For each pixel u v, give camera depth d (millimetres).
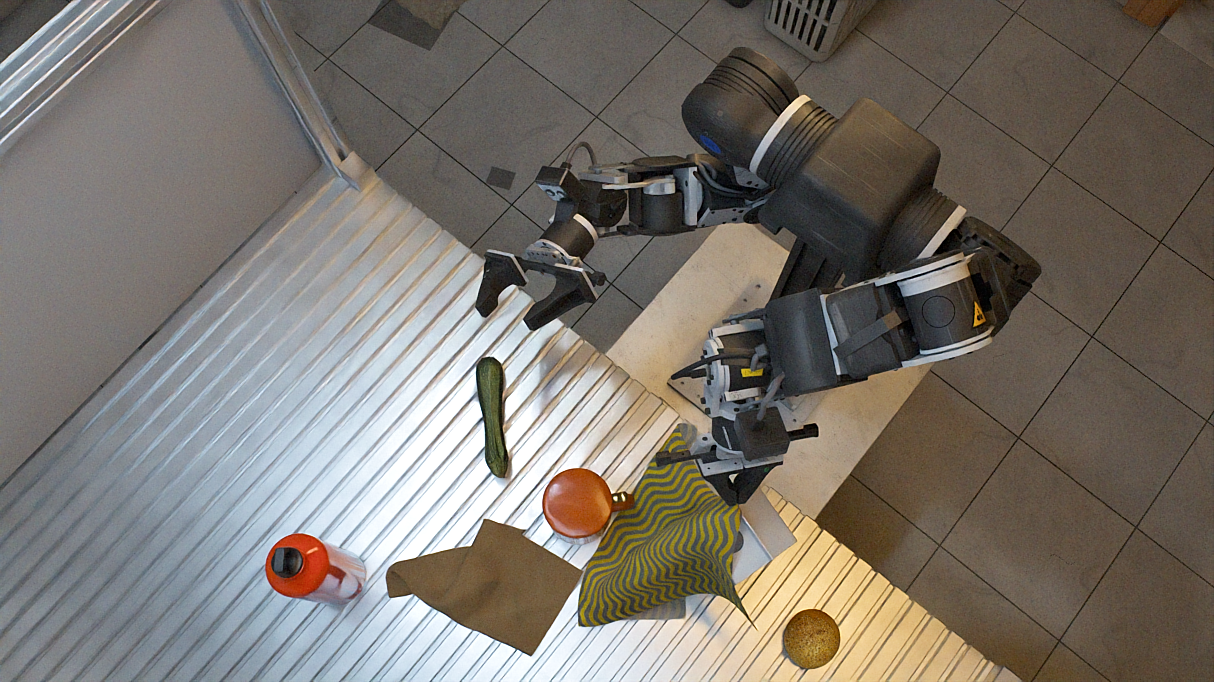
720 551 1147
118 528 1386
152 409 1437
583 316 2264
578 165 2376
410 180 2360
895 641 1352
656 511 1395
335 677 1331
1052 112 2431
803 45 2431
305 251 1511
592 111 2419
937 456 2177
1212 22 2507
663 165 1220
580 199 1179
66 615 1351
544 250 1171
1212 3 2530
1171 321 2275
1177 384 2230
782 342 931
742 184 1219
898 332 860
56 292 1244
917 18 2506
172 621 1350
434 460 1419
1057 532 2131
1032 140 2408
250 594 1362
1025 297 2288
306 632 1348
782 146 1046
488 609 1356
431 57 2459
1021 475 2166
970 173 2380
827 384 902
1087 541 2126
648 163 1232
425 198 2347
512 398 1447
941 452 2180
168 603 1357
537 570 1373
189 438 1437
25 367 1285
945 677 1350
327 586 1208
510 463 1419
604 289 2284
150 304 1421
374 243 1525
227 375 1453
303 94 1331
